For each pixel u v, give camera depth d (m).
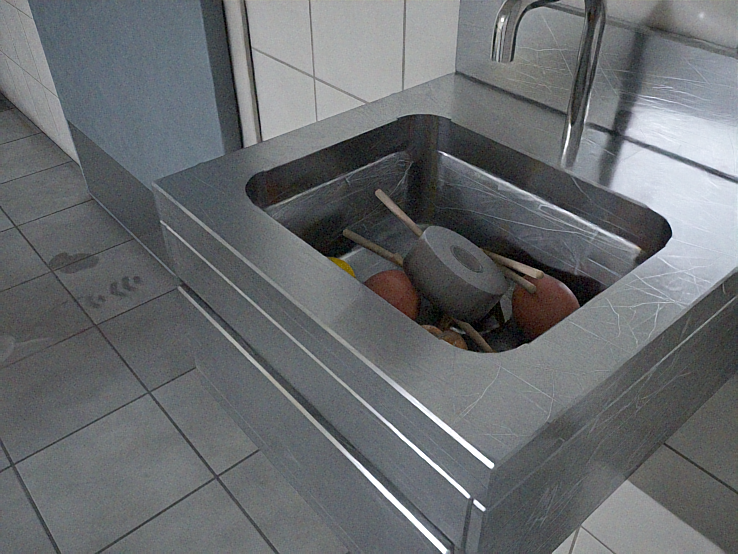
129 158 1.715
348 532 0.553
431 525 0.442
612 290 0.468
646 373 0.462
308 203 0.664
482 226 0.716
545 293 0.598
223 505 1.301
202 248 0.560
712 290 0.469
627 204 0.566
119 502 1.309
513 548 0.448
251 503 1.303
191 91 1.261
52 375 1.577
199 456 1.391
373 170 0.704
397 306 0.598
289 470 0.608
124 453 1.400
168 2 1.182
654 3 0.590
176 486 1.335
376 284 0.606
